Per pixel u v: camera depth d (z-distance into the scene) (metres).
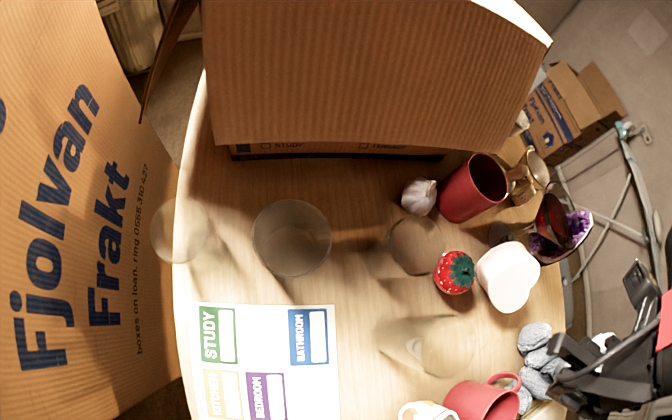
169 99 1.222
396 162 0.418
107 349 0.253
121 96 0.326
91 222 0.271
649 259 0.757
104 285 0.289
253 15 0.140
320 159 0.392
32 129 0.122
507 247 0.334
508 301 0.312
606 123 1.007
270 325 0.303
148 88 0.198
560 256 0.353
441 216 0.403
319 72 0.186
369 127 0.234
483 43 0.175
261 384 0.273
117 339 0.290
